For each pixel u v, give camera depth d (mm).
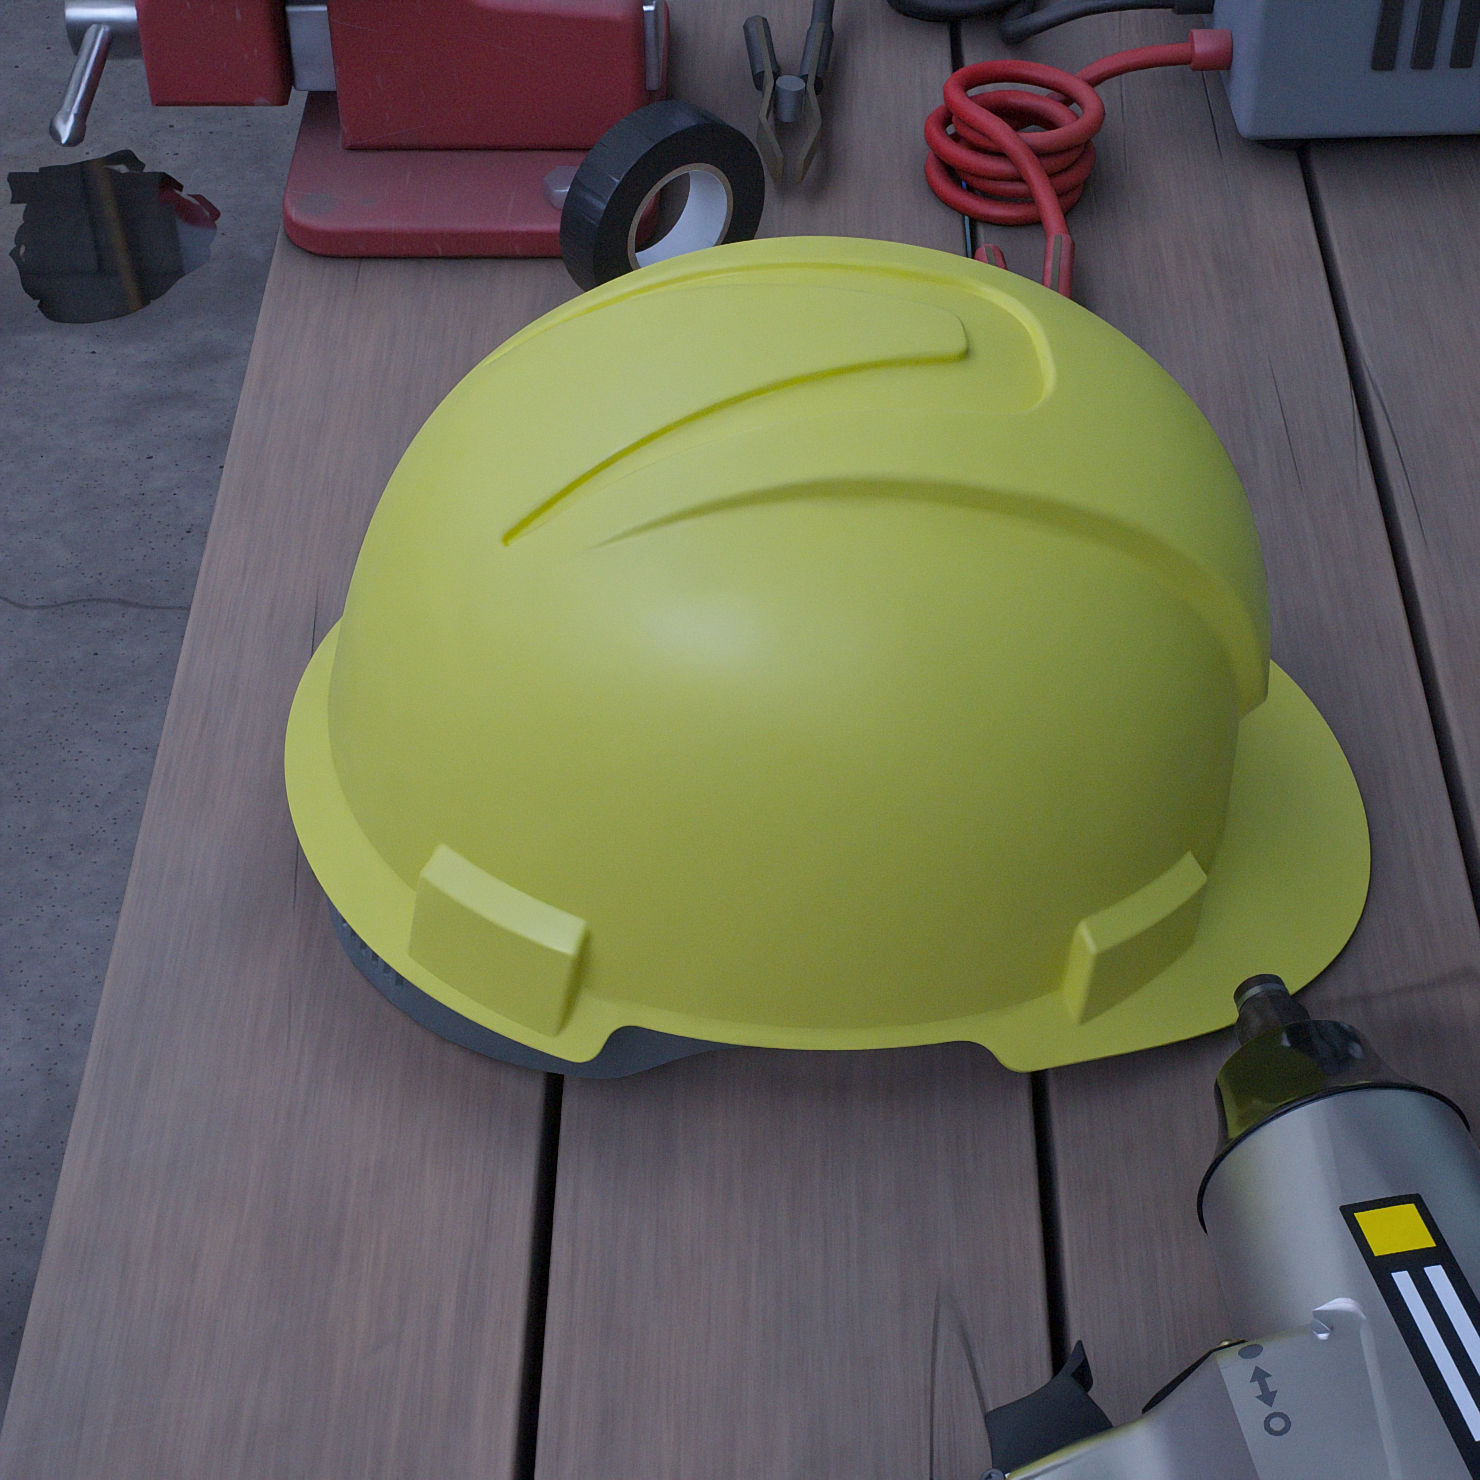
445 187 997
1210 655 692
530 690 652
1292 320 961
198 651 844
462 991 693
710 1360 664
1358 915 761
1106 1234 690
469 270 985
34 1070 1828
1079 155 999
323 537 882
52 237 2513
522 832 666
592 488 653
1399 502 891
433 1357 665
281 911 768
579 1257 686
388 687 684
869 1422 652
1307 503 891
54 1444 649
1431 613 853
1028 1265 683
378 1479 642
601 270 928
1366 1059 630
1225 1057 729
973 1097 720
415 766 680
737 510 641
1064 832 671
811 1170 704
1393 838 785
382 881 704
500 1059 720
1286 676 825
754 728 639
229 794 800
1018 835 664
